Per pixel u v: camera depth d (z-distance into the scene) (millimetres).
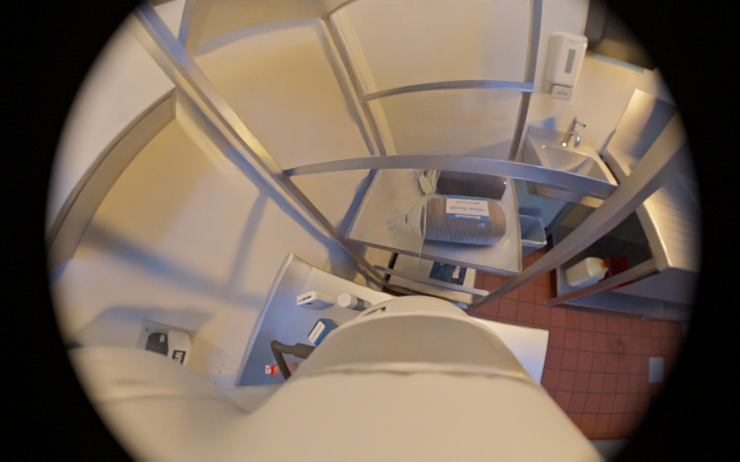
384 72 583
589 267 468
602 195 86
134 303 107
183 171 178
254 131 285
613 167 278
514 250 373
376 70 583
